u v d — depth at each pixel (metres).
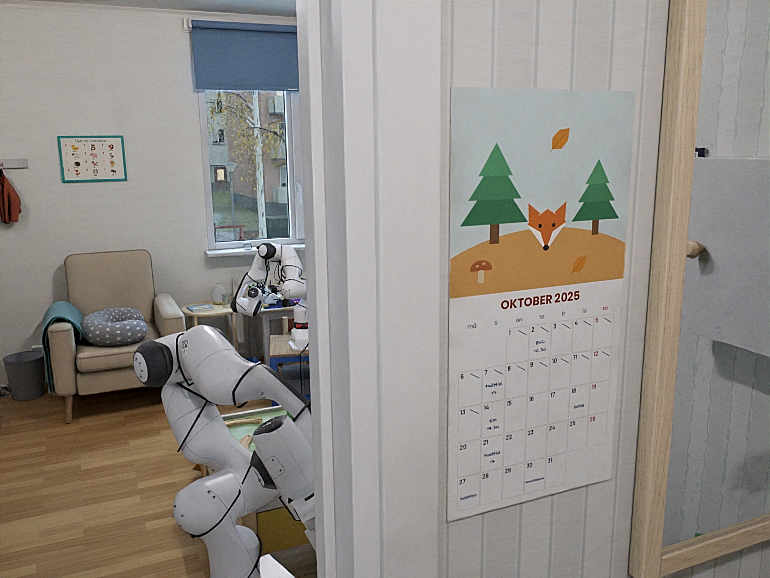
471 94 0.610
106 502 3.181
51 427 4.026
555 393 0.717
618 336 0.738
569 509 0.761
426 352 0.631
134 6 4.442
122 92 4.568
